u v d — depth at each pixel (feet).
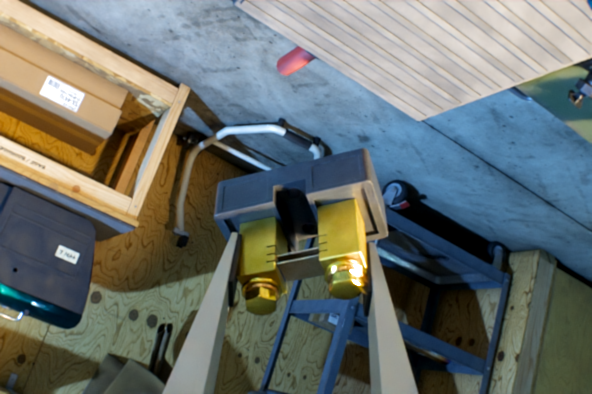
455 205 8.354
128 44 7.137
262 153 8.785
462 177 7.561
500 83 1.800
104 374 7.980
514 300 8.708
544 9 1.475
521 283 8.733
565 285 8.891
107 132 7.261
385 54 1.842
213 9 6.004
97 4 6.553
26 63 6.913
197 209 9.085
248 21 6.009
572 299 8.923
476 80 1.823
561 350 8.663
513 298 8.738
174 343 8.632
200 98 7.826
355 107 6.856
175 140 9.077
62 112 7.127
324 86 6.661
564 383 8.602
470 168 7.293
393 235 8.779
